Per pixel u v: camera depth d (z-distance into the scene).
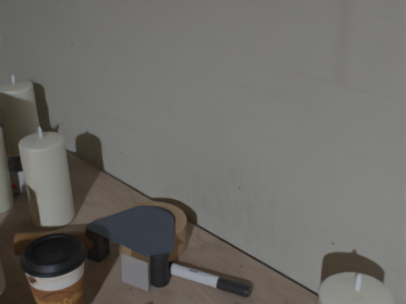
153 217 0.884
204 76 0.849
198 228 0.958
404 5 0.581
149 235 0.840
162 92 0.942
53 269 0.684
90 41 1.060
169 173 1.003
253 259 0.876
